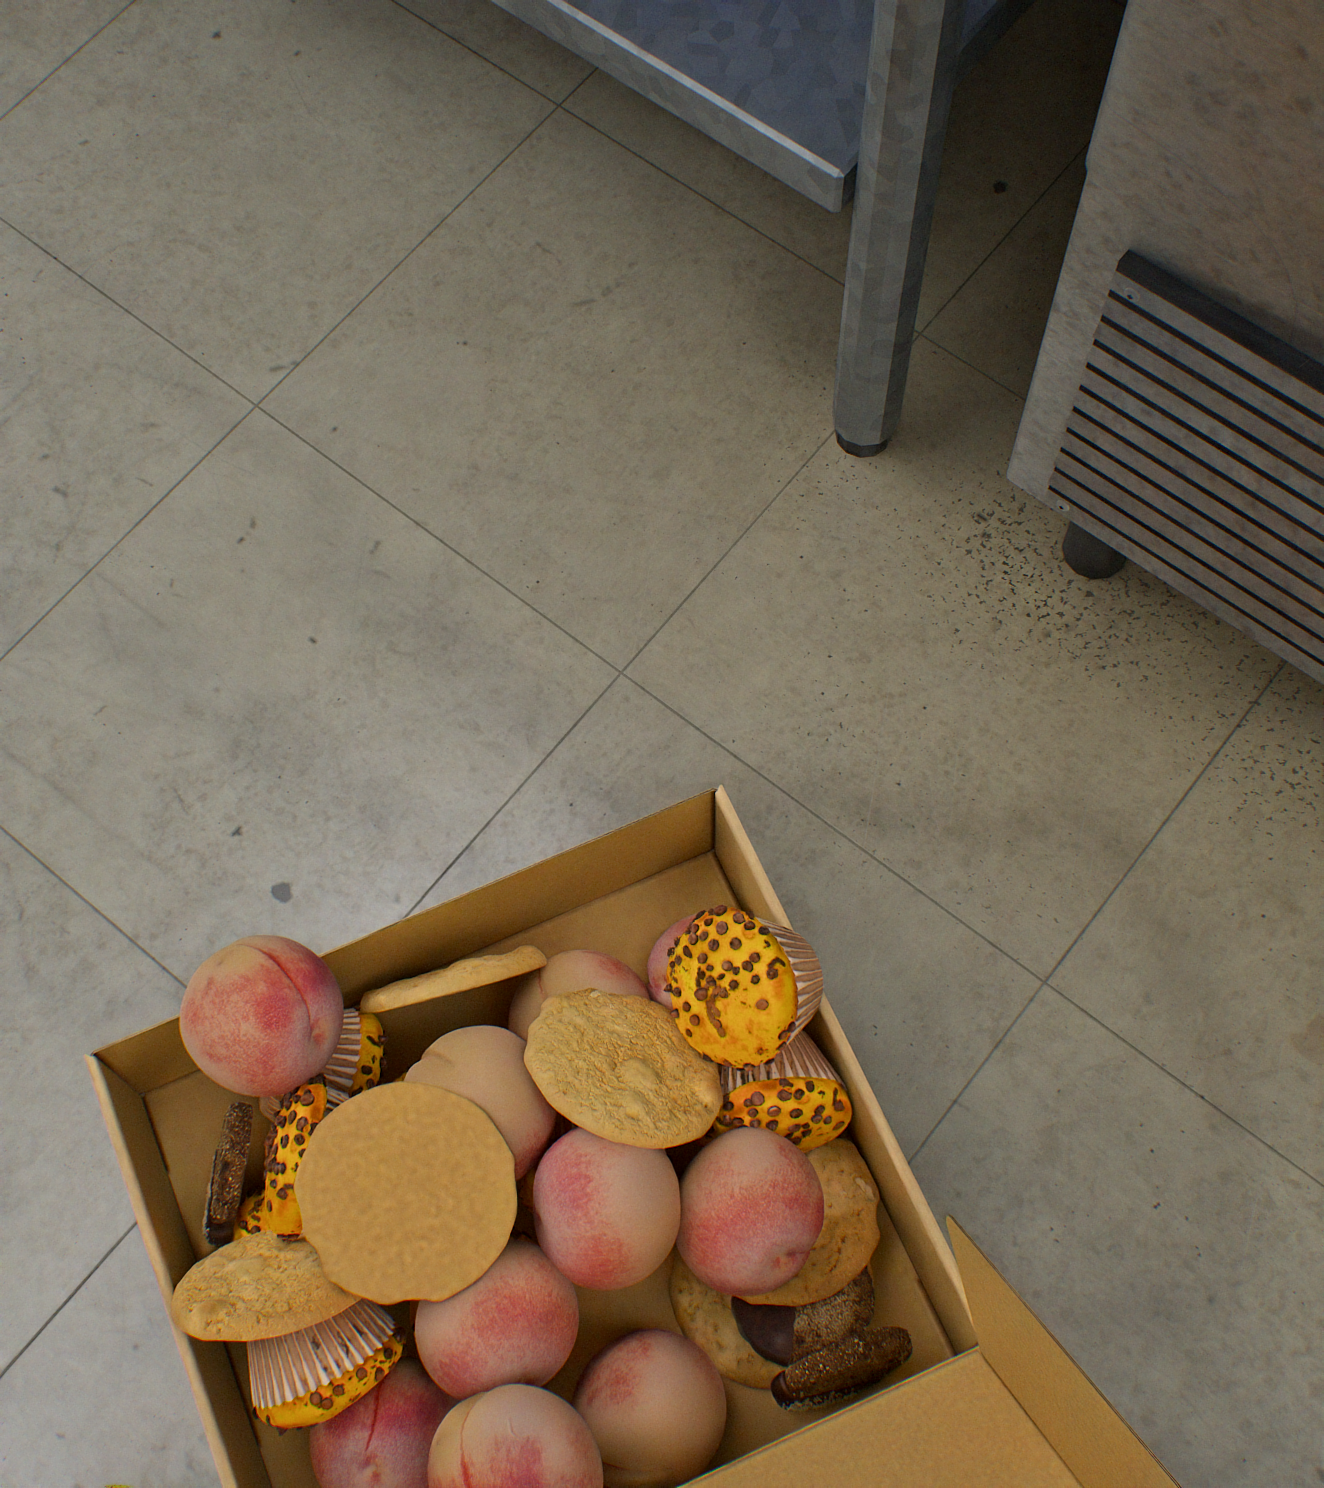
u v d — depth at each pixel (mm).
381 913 1158
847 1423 935
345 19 1432
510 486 1269
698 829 1122
